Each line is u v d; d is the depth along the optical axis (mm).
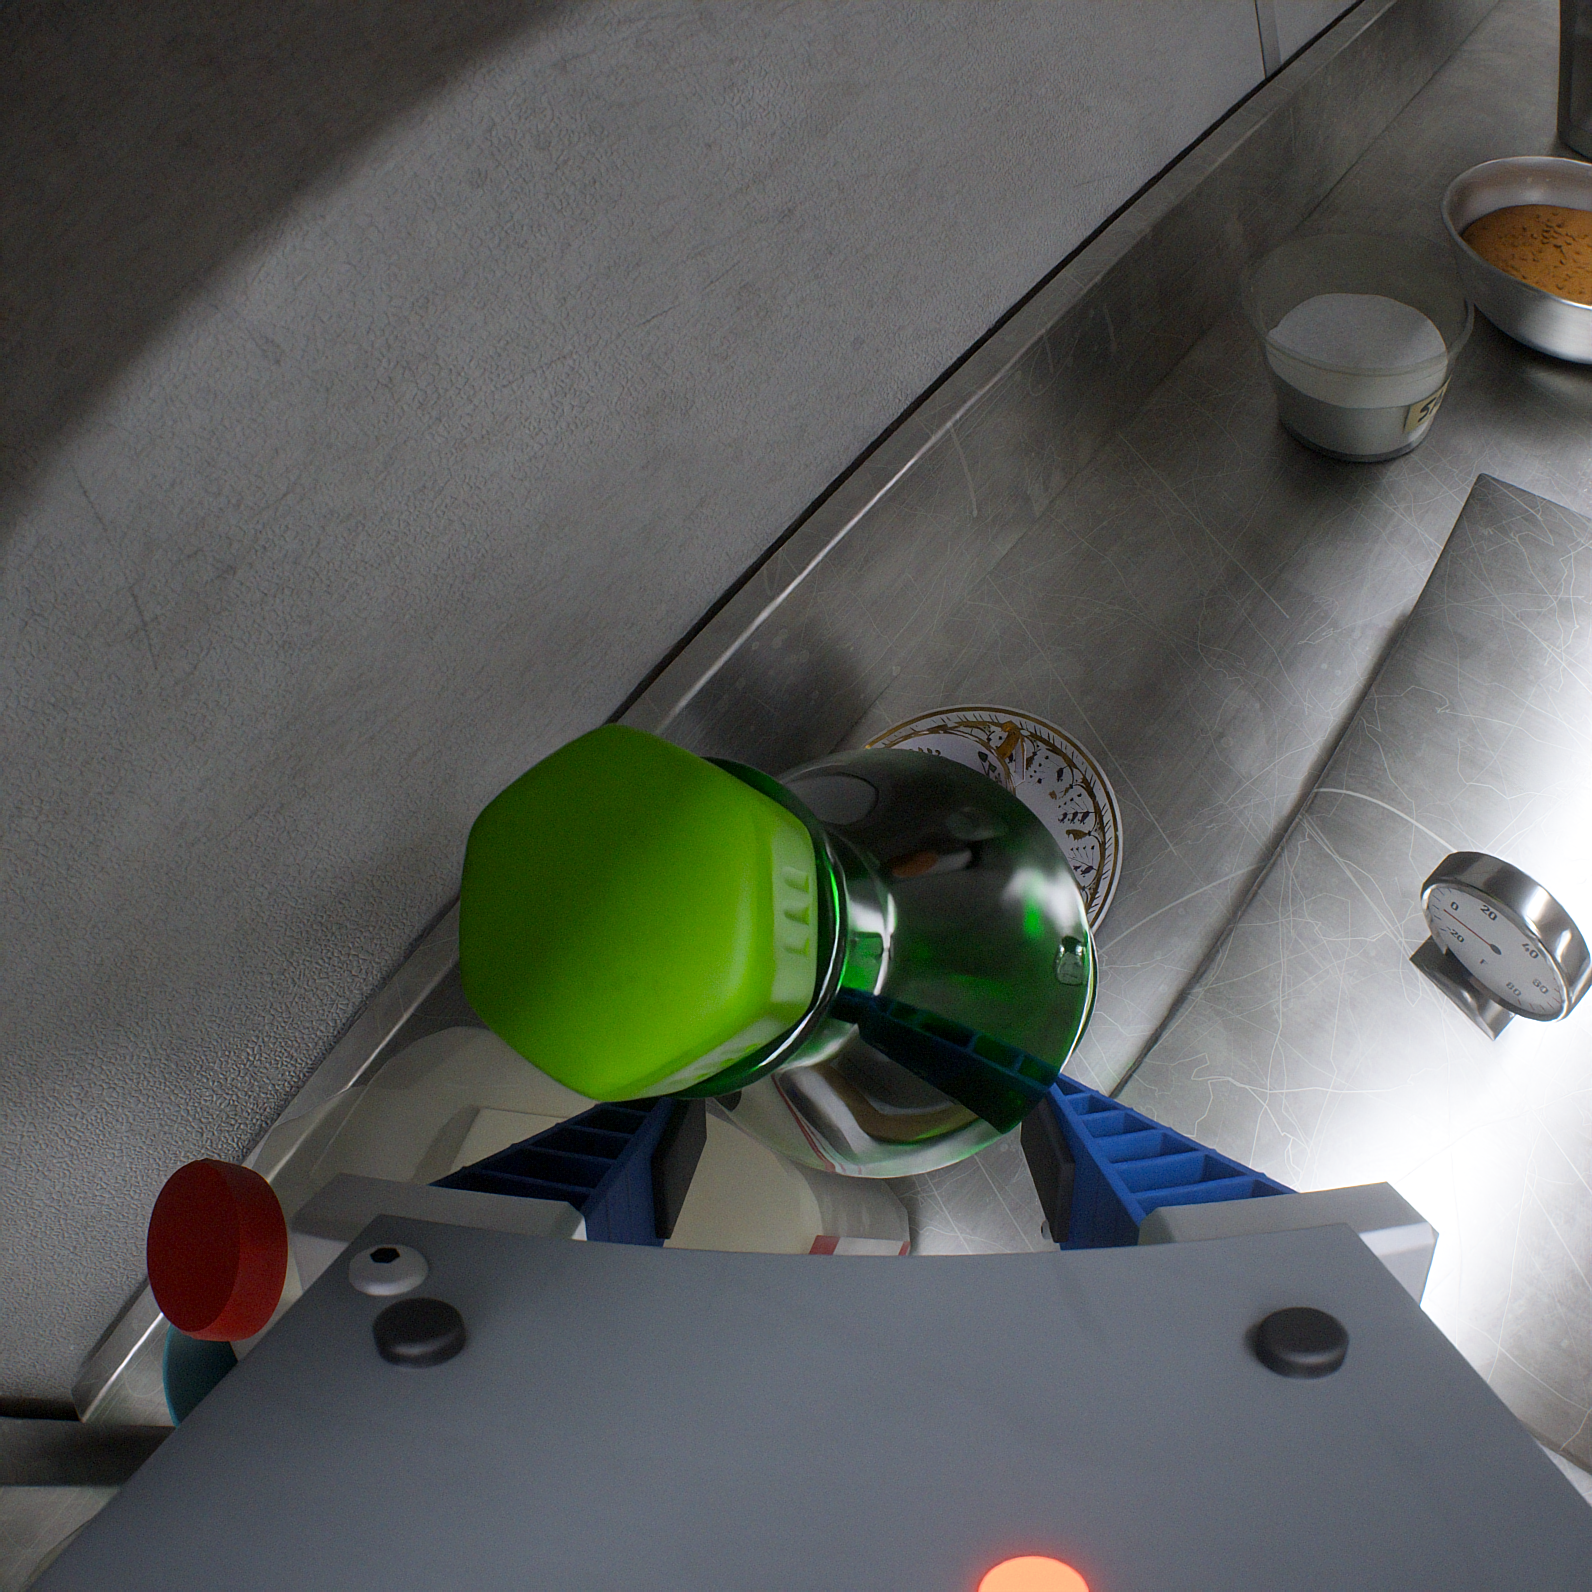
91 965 285
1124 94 414
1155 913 375
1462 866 227
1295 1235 63
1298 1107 265
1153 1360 50
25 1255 305
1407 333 410
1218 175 447
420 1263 60
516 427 311
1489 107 531
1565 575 304
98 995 292
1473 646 309
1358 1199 78
